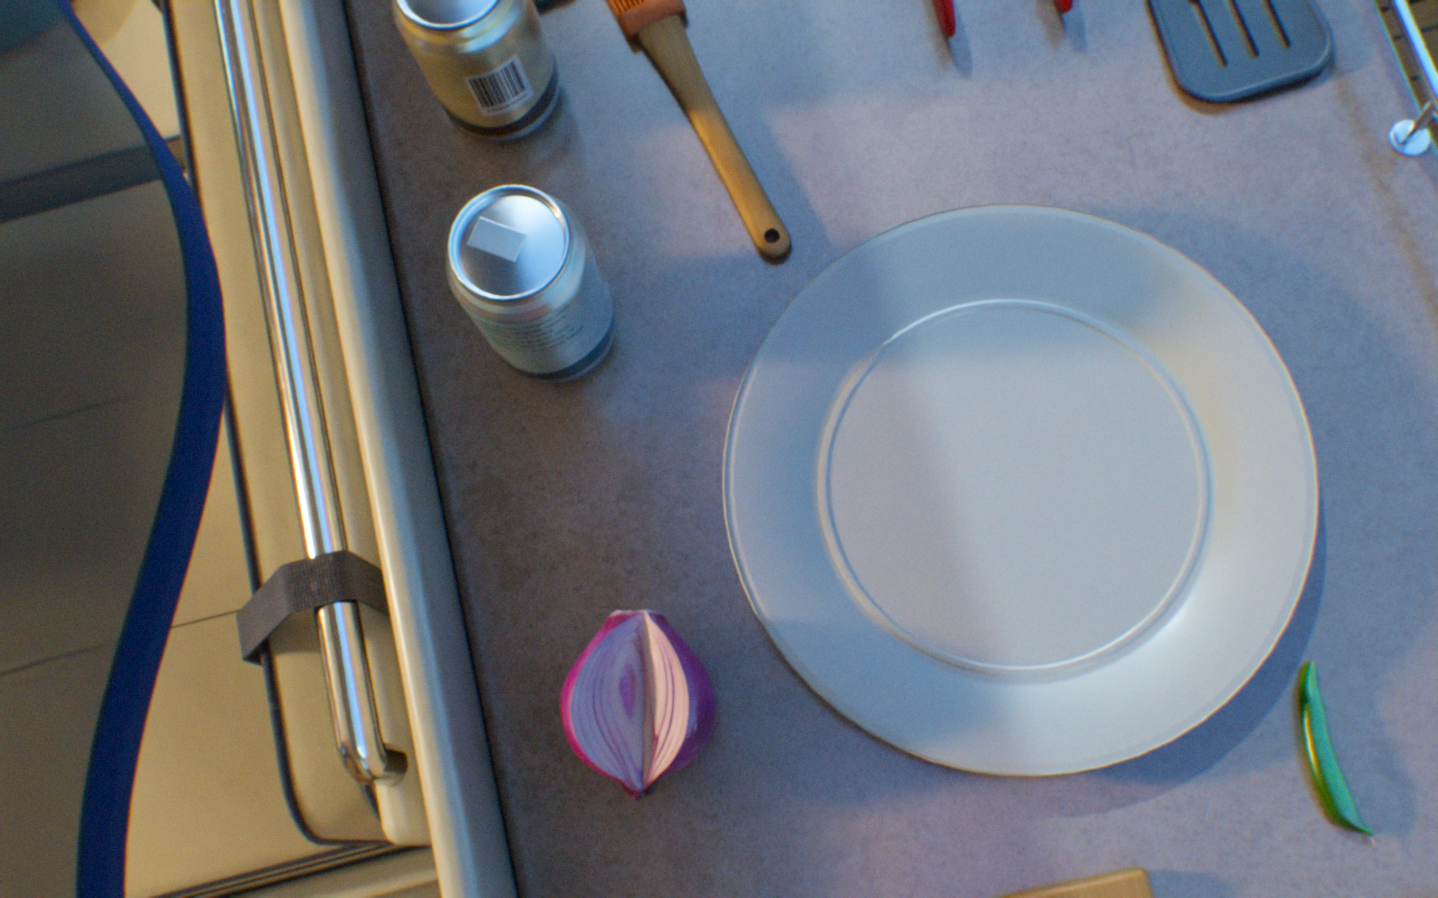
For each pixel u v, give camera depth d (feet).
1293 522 2.210
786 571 2.281
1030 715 2.195
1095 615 2.244
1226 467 2.276
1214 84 2.453
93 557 1.391
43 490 1.295
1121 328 2.358
